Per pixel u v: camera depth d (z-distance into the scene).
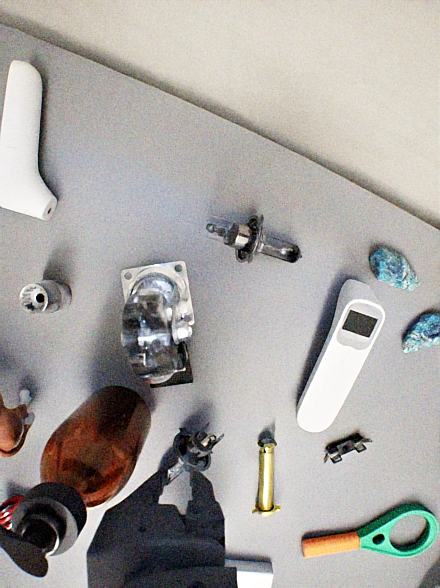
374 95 0.224
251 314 0.334
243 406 0.339
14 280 0.322
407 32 0.164
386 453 0.350
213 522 0.165
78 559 0.344
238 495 0.346
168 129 0.318
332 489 0.350
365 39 0.181
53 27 0.317
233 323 0.333
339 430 0.346
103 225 0.322
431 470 0.354
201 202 0.324
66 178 0.317
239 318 0.333
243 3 0.194
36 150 0.297
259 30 0.212
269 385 0.339
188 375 0.327
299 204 0.328
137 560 0.149
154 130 0.318
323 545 0.340
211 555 0.150
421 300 0.340
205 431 0.340
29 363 0.328
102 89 0.313
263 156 0.324
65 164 0.316
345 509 0.353
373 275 0.336
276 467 0.346
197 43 0.254
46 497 0.171
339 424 0.345
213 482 0.344
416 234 0.335
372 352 0.341
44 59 0.308
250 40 0.226
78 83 0.311
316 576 0.357
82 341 0.329
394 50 0.179
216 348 0.334
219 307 0.332
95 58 0.350
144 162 0.320
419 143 0.252
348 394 0.343
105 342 0.330
